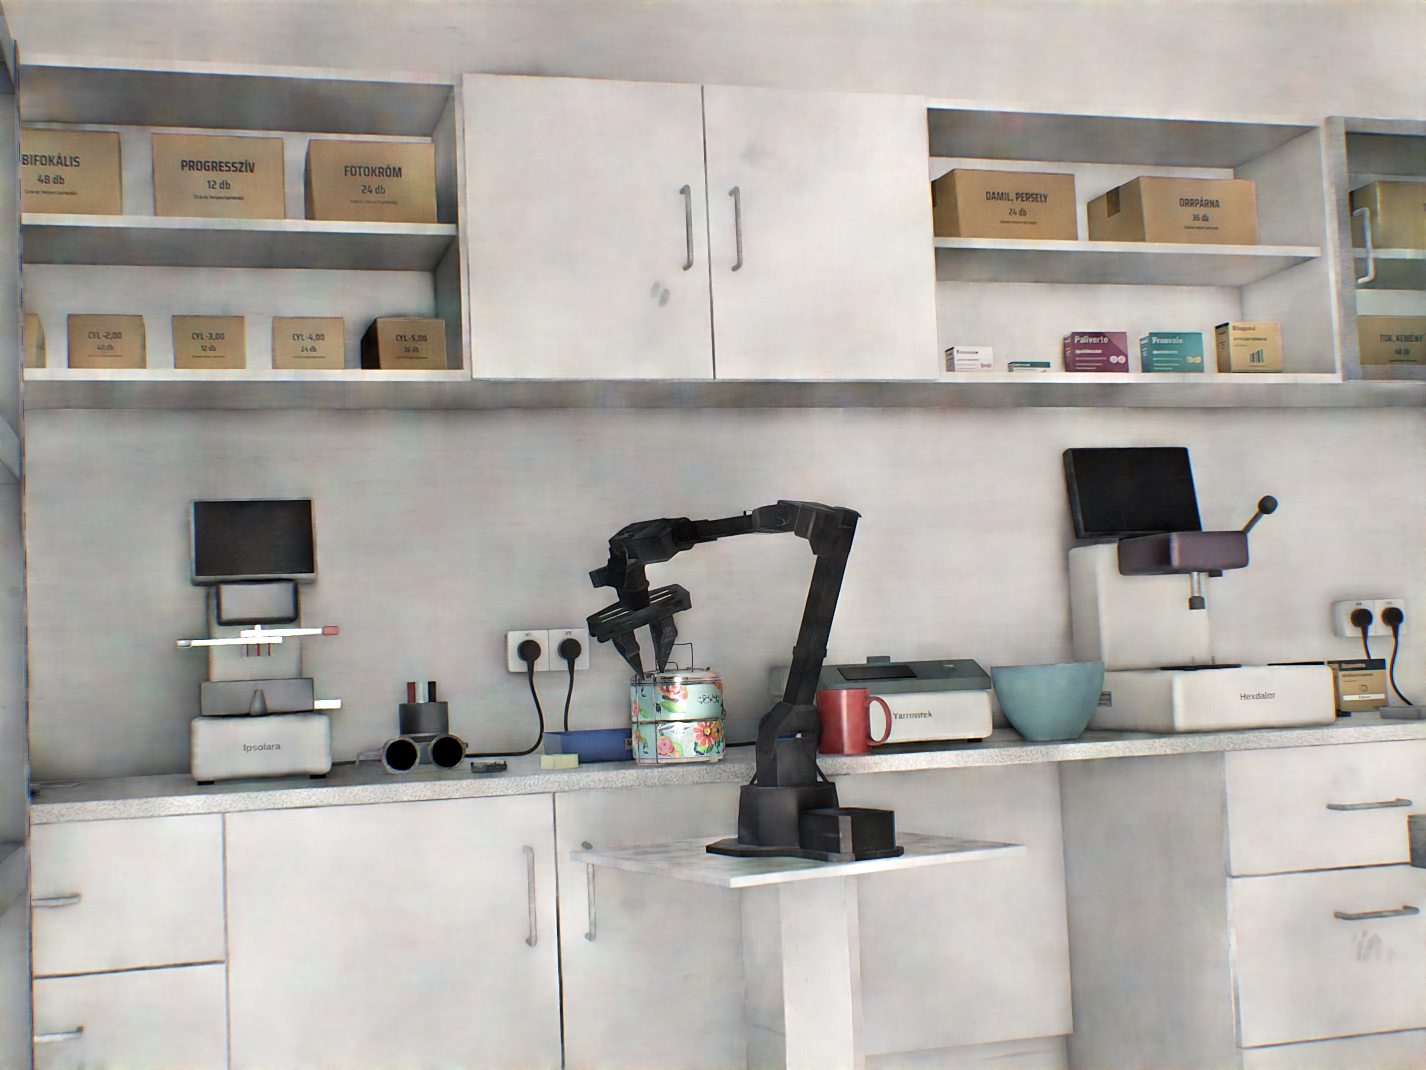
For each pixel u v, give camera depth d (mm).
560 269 2937
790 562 3351
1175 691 2941
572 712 3216
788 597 3345
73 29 3076
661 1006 2596
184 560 3055
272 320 2855
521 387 2986
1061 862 3410
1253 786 2888
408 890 2511
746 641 3316
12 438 1748
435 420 3191
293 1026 2454
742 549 3328
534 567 3219
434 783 2518
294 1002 2457
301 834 2478
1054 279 3489
